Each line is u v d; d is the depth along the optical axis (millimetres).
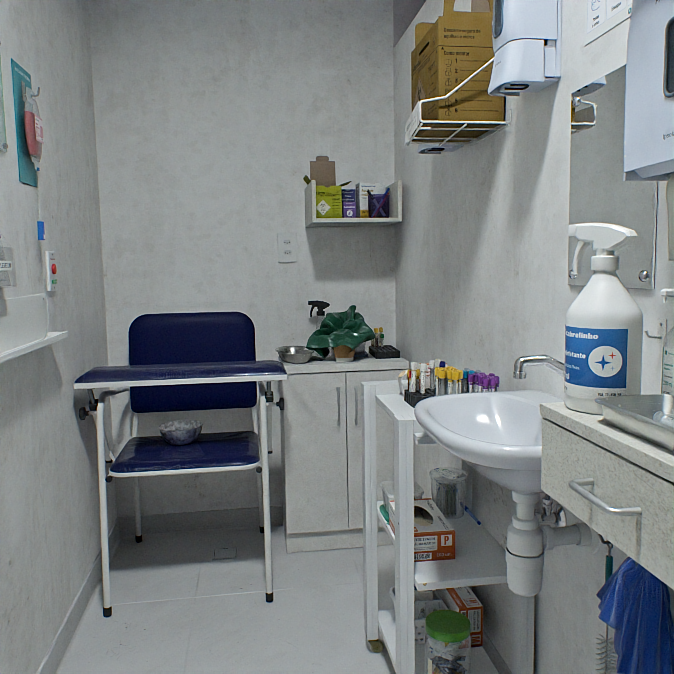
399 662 1465
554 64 1310
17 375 1635
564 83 1300
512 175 1566
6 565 1521
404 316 2691
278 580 2369
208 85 2635
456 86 1543
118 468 2133
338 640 1984
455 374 1503
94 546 2360
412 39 2426
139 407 2587
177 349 2605
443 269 2138
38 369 1799
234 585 2337
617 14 1108
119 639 2011
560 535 1235
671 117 802
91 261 2458
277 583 2346
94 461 2402
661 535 659
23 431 1664
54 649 1833
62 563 1963
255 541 2707
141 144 2621
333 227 2768
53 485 1899
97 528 2414
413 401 1639
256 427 2682
